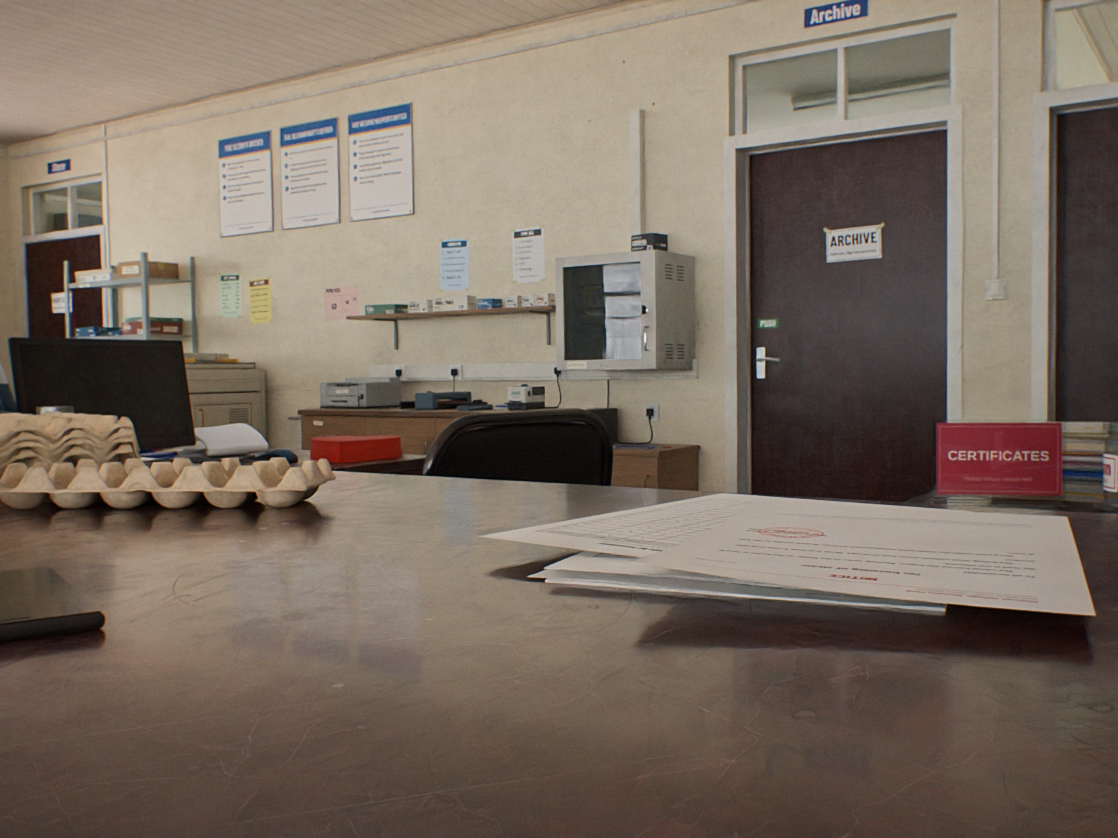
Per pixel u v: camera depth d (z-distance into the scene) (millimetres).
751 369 5393
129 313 7876
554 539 673
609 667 425
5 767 325
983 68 4587
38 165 8427
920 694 385
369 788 304
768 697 384
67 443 1104
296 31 5902
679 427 5452
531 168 5880
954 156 4661
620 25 5522
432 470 1802
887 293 5007
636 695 388
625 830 274
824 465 5207
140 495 954
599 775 312
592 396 5727
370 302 6570
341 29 5878
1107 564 629
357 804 293
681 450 5199
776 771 313
